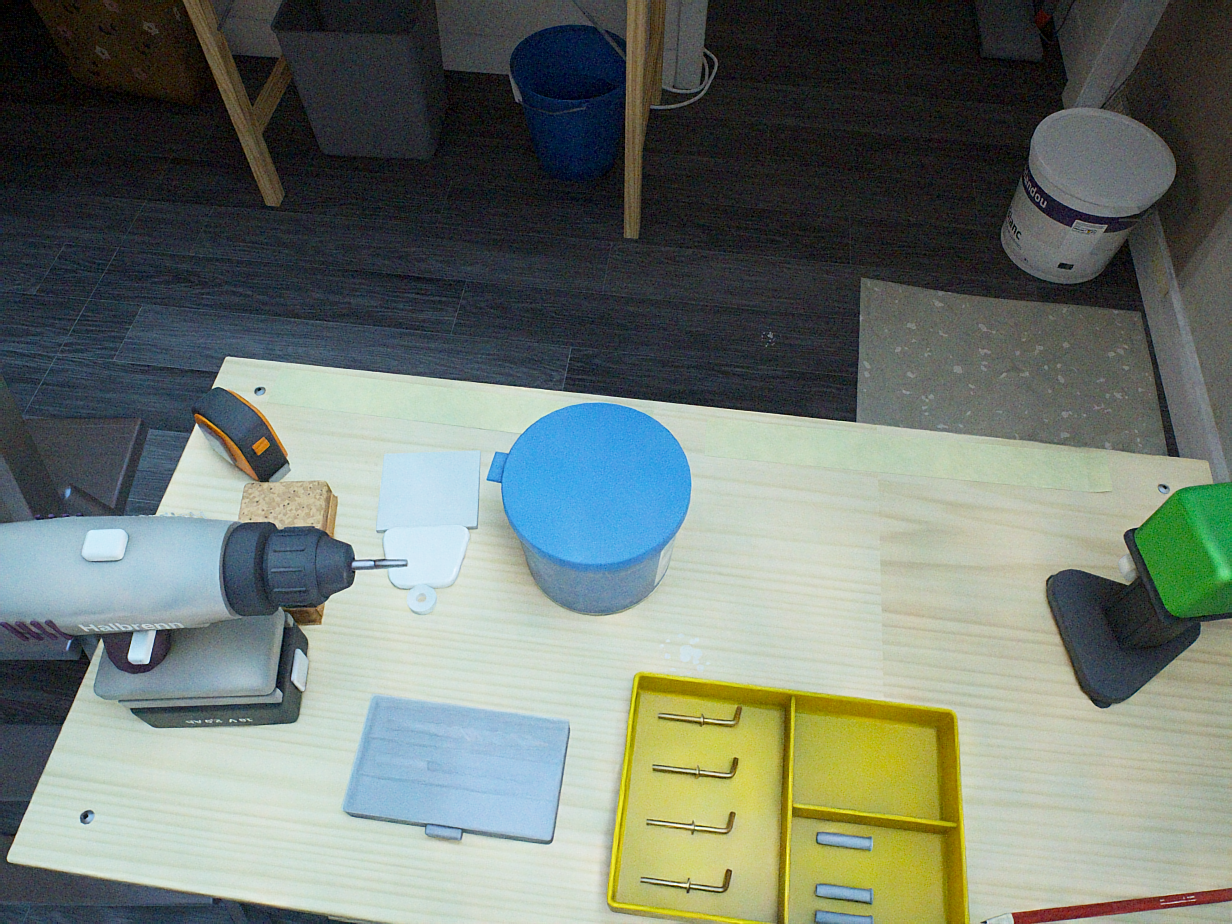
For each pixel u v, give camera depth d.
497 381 1.804
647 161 2.148
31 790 0.963
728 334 1.869
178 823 0.607
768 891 0.584
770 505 0.738
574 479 0.624
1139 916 0.577
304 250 1.993
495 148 2.172
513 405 0.789
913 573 0.706
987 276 1.957
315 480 0.715
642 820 0.607
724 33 2.420
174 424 1.748
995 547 0.718
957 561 0.712
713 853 0.596
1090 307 1.909
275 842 0.601
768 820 0.607
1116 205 1.728
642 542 0.599
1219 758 0.630
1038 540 0.721
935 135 2.203
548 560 0.602
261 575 0.486
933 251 1.995
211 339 1.860
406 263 1.972
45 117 2.239
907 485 0.748
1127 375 1.814
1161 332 1.831
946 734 0.622
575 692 0.656
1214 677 0.661
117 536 0.471
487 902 0.583
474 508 0.728
